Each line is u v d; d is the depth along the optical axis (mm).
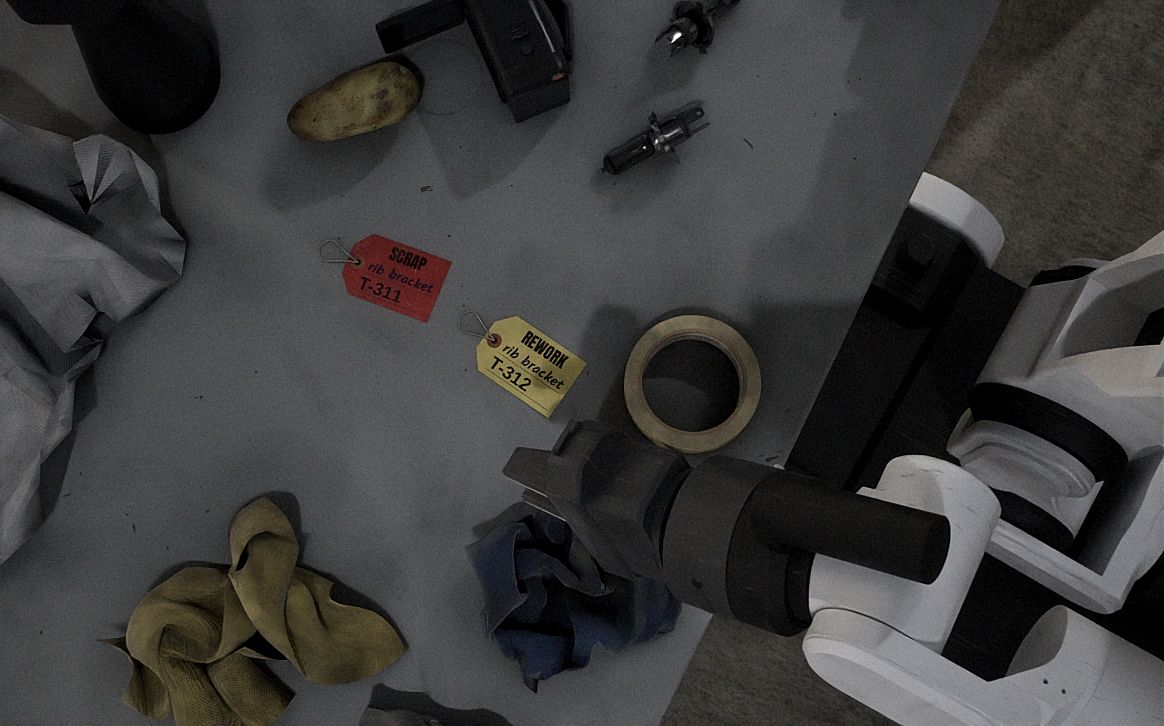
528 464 816
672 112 1054
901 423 1598
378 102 1006
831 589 663
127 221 1031
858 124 1050
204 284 1033
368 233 1039
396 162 1050
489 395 1013
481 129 1054
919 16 1067
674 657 973
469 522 994
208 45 1041
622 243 1034
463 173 1047
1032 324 1113
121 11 918
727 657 1714
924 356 1603
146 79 982
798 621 708
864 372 1589
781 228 1035
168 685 928
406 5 1076
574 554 954
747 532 694
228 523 997
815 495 658
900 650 638
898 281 1588
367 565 989
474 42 1068
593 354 1017
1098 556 1442
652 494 736
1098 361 948
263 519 959
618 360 1016
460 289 1029
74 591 989
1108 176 1831
